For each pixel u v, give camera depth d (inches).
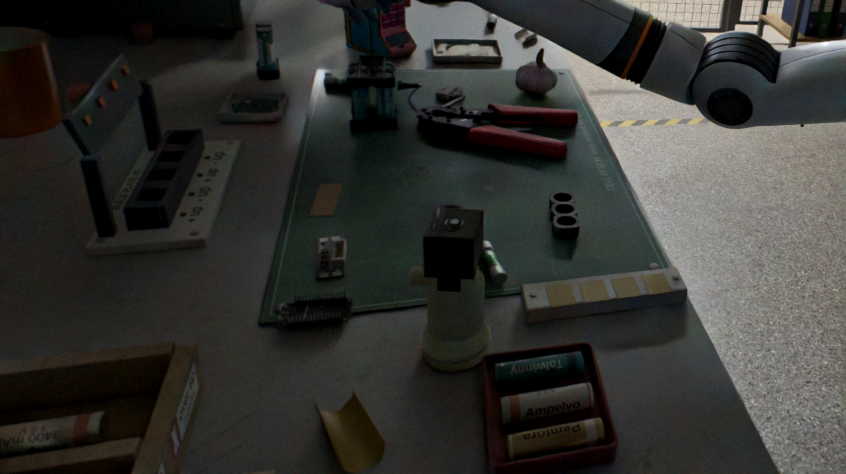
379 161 32.37
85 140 23.92
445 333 21.94
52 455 16.32
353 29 42.61
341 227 27.81
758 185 108.52
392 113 35.01
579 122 38.64
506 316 24.91
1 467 15.91
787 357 76.64
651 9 179.27
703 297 83.45
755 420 68.45
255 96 35.63
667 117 125.11
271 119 34.07
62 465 16.18
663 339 25.01
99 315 22.39
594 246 29.05
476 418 21.00
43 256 24.29
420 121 35.18
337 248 26.09
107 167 29.22
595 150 36.15
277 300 23.91
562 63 45.84
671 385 23.20
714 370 24.05
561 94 41.47
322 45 42.99
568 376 22.41
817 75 29.30
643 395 22.66
